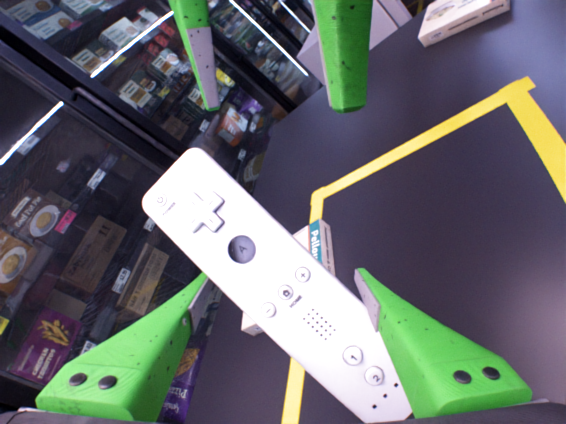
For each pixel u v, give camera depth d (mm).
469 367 71
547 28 446
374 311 113
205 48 138
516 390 62
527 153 375
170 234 126
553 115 369
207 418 564
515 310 294
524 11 511
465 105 513
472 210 399
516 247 328
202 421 570
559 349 243
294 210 765
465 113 503
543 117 380
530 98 412
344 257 541
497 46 524
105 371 71
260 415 474
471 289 344
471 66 553
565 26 416
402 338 89
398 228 484
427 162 513
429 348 80
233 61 1484
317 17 54
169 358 88
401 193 521
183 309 107
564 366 232
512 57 480
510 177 379
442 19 663
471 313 329
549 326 260
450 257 388
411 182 517
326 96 1030
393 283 435
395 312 102
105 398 63
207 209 124
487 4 560
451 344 81
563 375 229
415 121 598
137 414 65
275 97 1609
